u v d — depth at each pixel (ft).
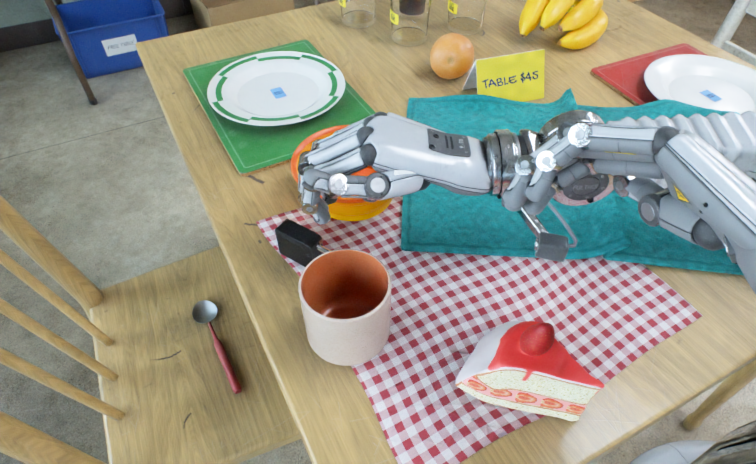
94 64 7.133
